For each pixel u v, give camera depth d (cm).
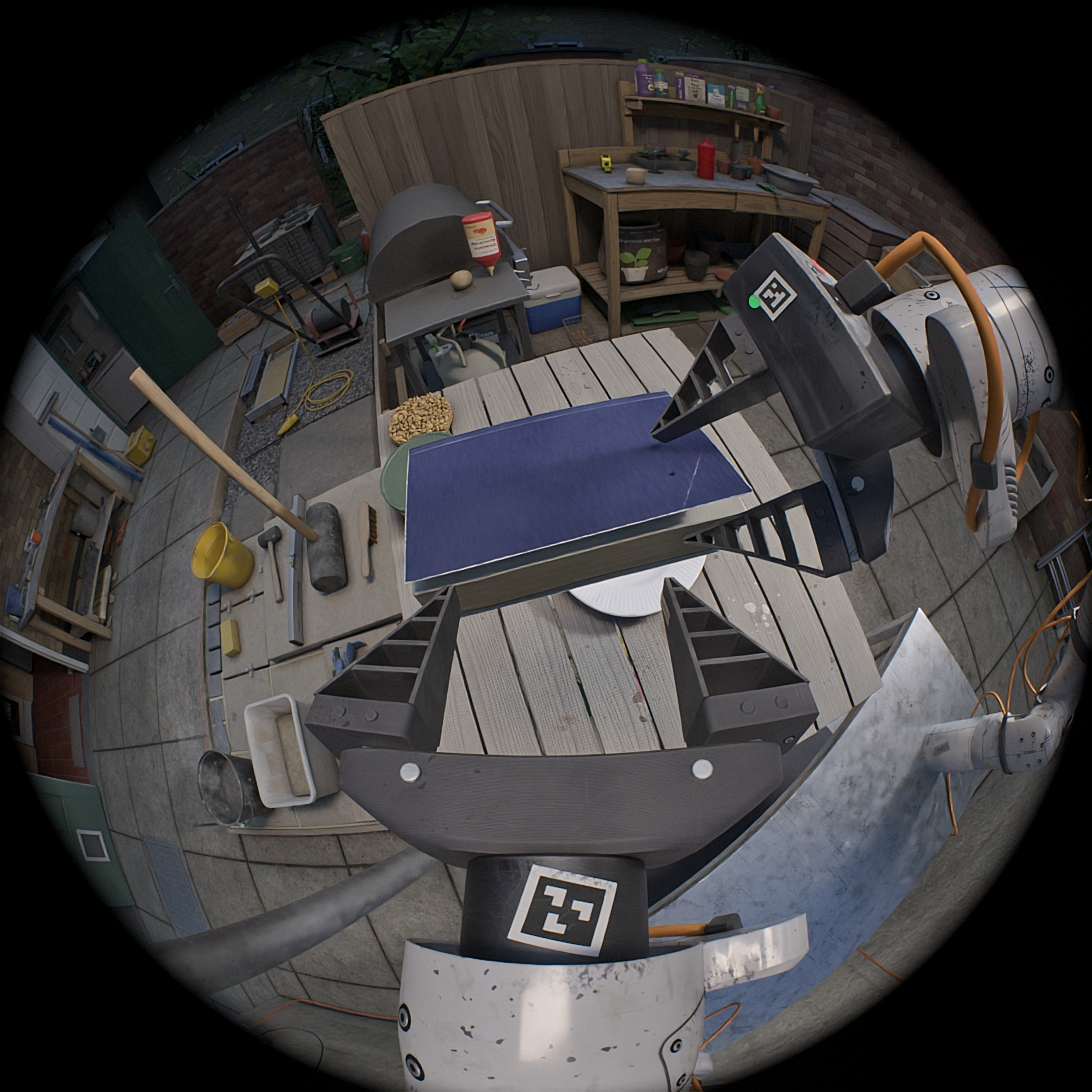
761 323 9.7
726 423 69.8
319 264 254.7
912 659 50.3
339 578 121.6
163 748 128.3
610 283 148.7
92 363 207.0
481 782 9.1
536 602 61.2
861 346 7.0
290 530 141.2
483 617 61.3
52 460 130.3
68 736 134.3
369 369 192.2
